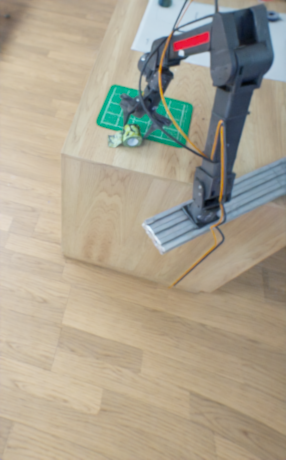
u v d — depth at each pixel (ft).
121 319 5.018
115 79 3.714
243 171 3.042
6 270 5.346
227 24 1.761
